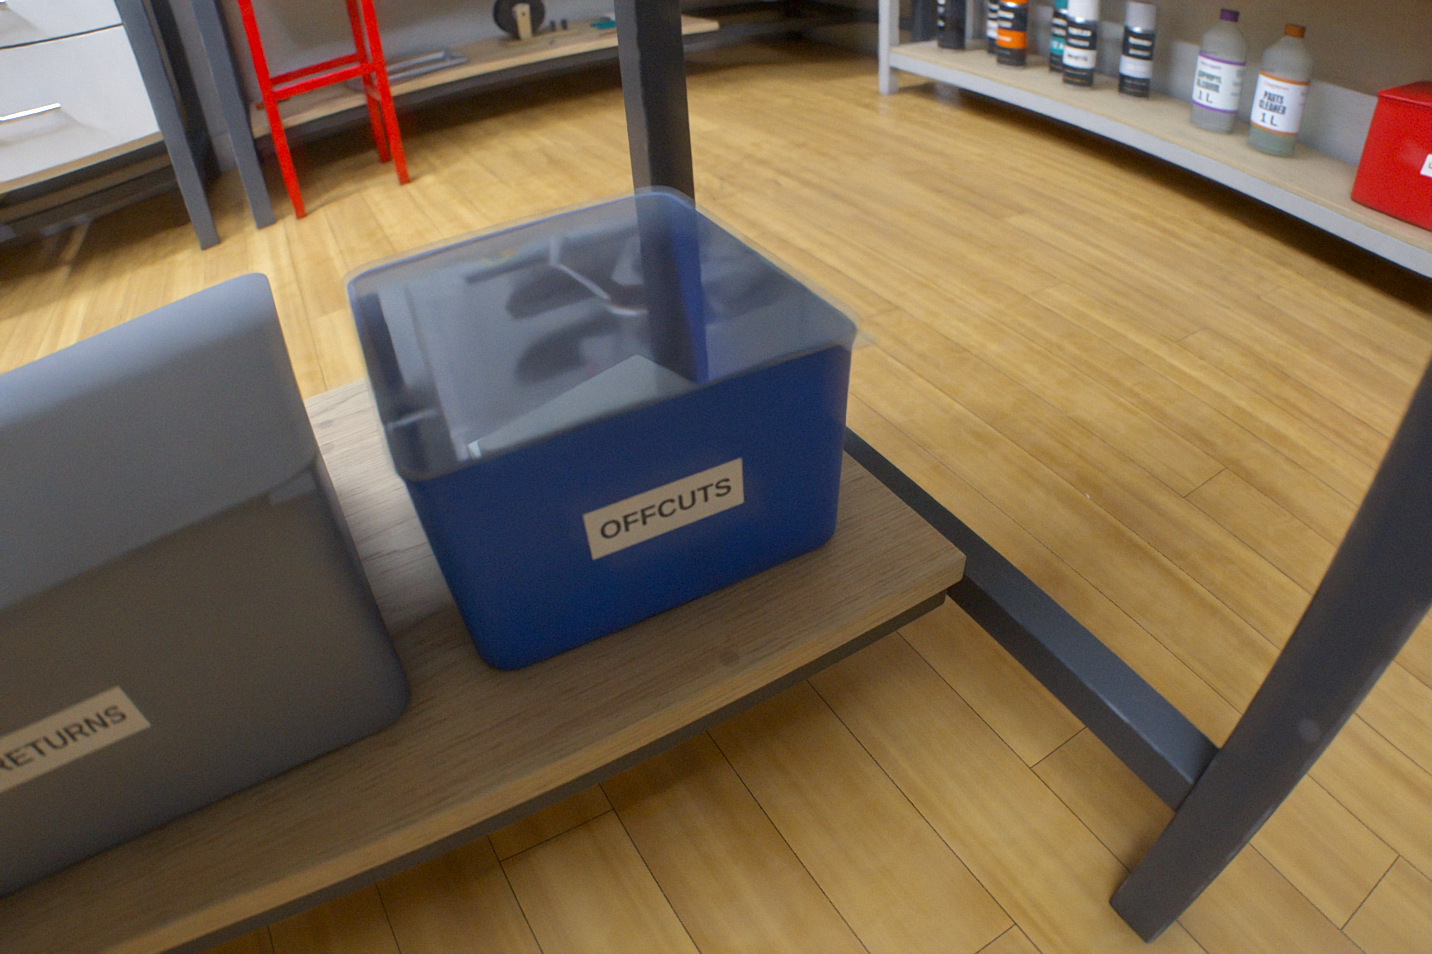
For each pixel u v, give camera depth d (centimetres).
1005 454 78.9
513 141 171.2
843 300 104.3
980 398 86.4
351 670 35.9
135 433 32.5
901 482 54.9
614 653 42.7
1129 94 143.6
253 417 32.6
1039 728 55.3
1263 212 129.7
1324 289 106.0
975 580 47.9
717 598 45.3
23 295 138.6
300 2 175.7
